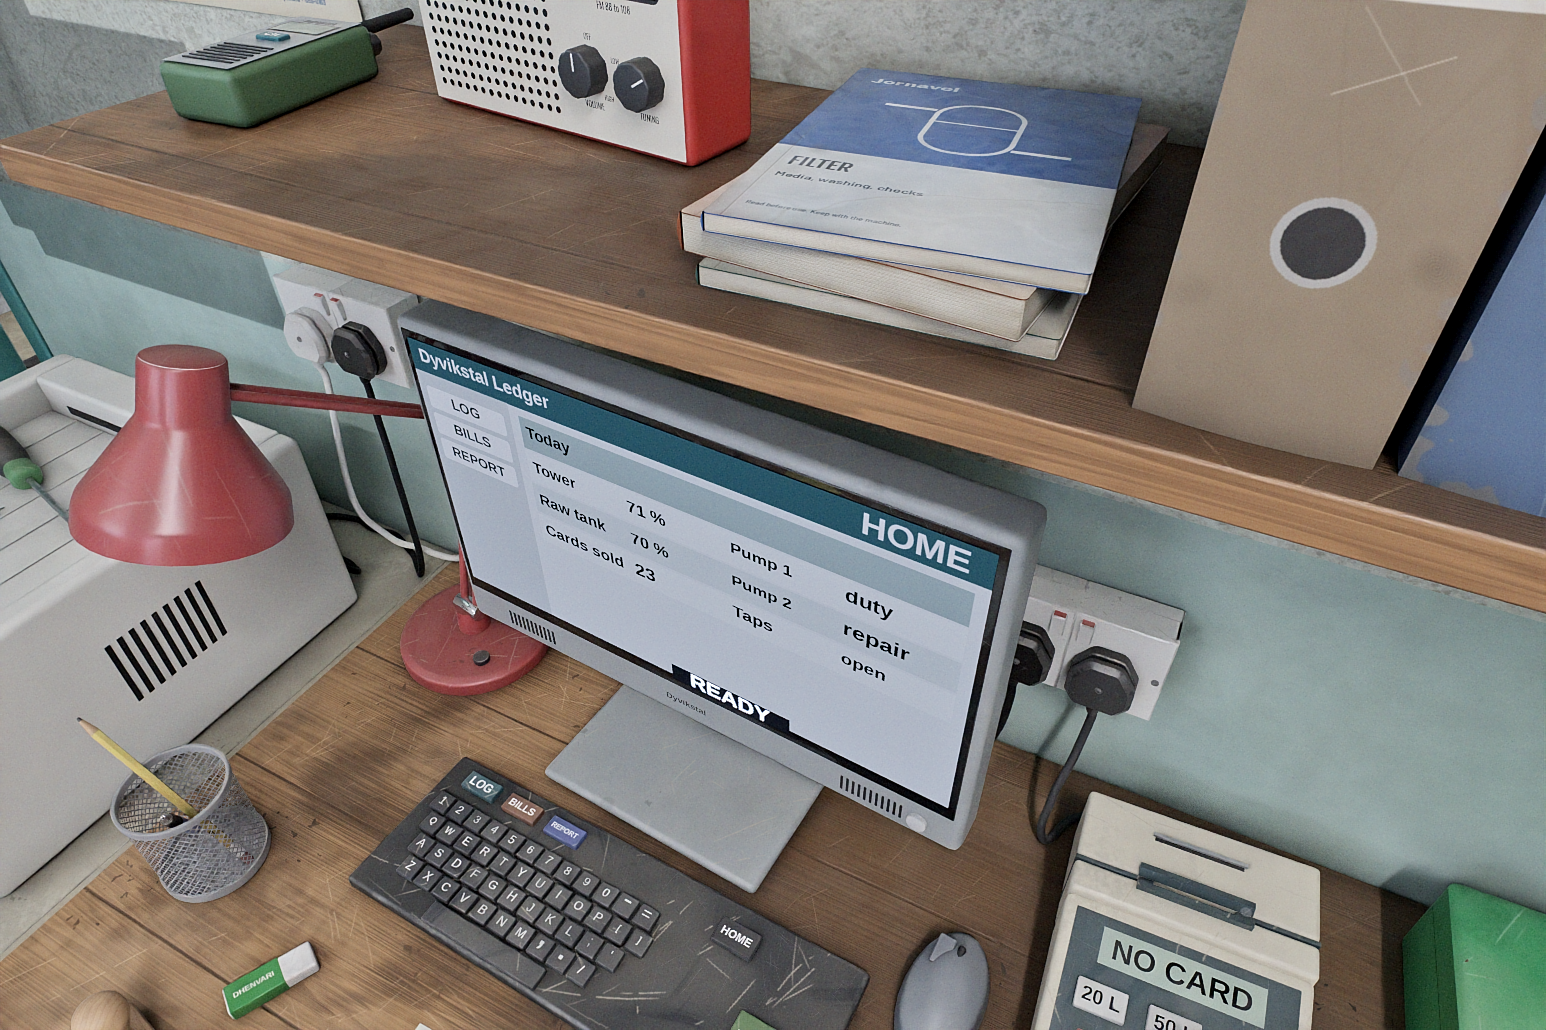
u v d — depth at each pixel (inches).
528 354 26.12
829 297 14.83
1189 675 29.38
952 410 13.33
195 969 28.52
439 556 42.04
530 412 26.82
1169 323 12.07
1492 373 10.69
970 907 30.10
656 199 18.41
